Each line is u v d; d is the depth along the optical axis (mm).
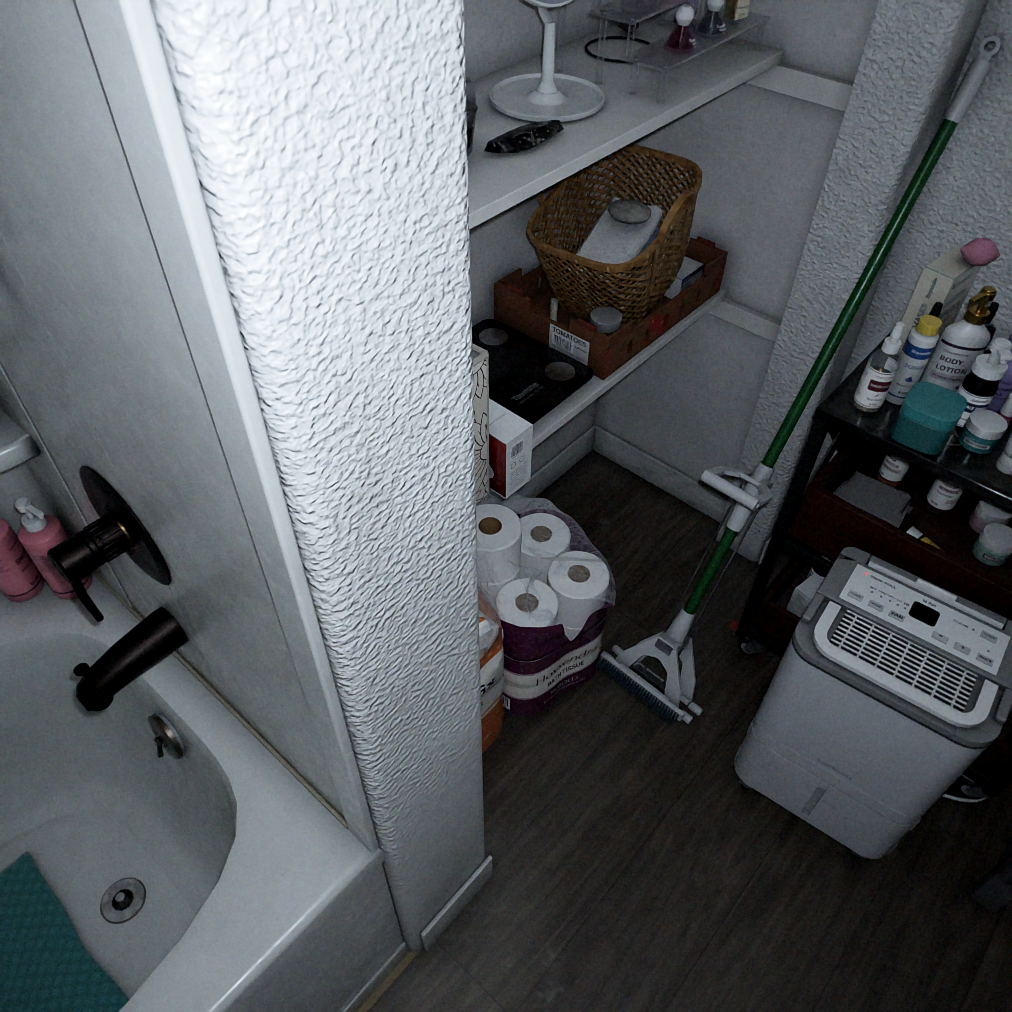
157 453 707
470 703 996
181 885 1362
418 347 580
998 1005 1338
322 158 438
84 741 1423
